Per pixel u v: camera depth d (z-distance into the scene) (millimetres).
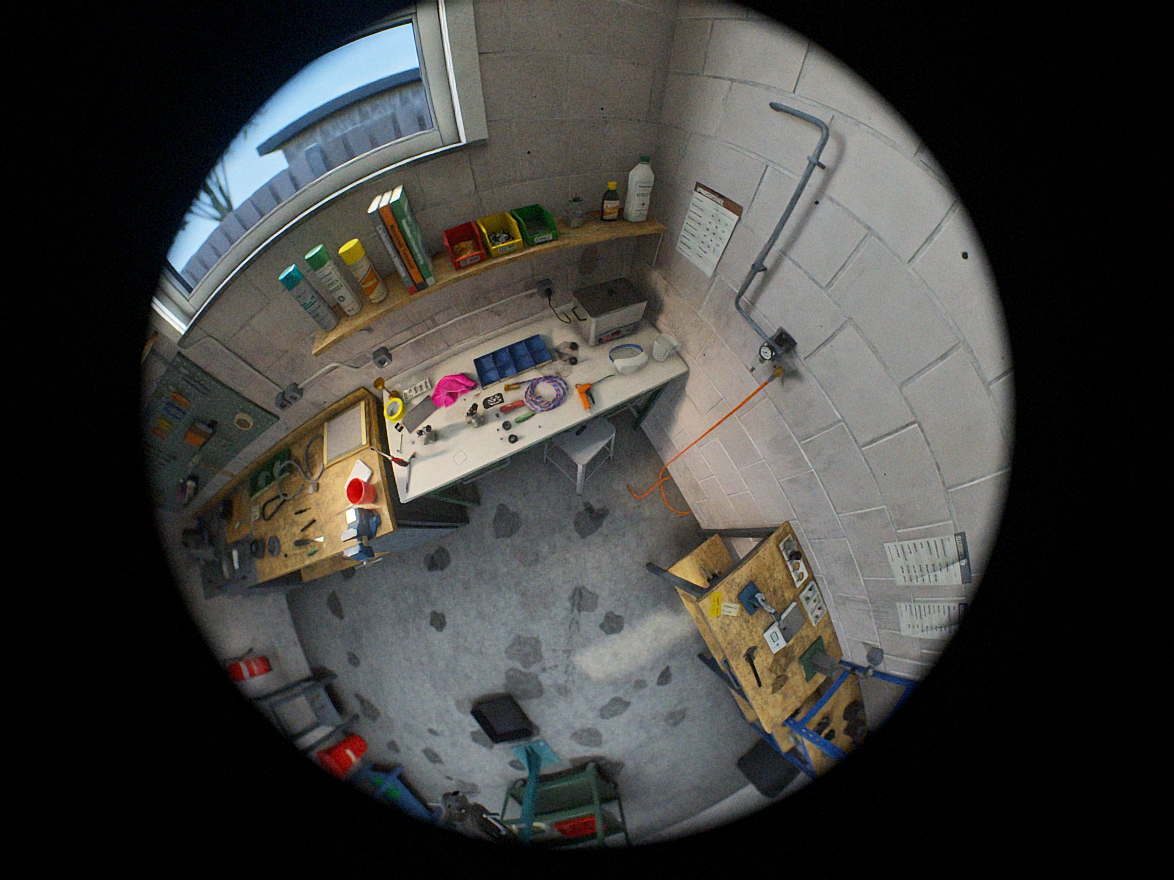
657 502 1721
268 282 373
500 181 585
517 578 1476
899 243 197
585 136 538
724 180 513
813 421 619
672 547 1581
